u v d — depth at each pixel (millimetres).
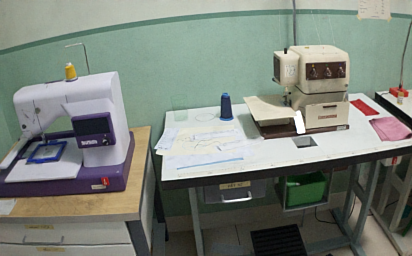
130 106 1476
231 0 1291
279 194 1222
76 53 1347
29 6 1227
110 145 1042
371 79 1481
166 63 1399
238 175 990
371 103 1362
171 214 1769
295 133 1147
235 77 1446
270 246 1512
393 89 1421
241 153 1083
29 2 1219
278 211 1808
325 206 1825
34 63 1347
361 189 1422
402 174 1781
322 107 1109
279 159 1026
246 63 1419
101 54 1359
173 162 1072
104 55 1362
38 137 1262
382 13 1325
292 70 1103
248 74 1442
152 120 1514
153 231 1633
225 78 1445
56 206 989
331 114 1124
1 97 1403
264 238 1557
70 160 1093
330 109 1115
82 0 1245
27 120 1023
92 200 1012
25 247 1013
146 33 1334
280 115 1115
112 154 1053
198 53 1388
